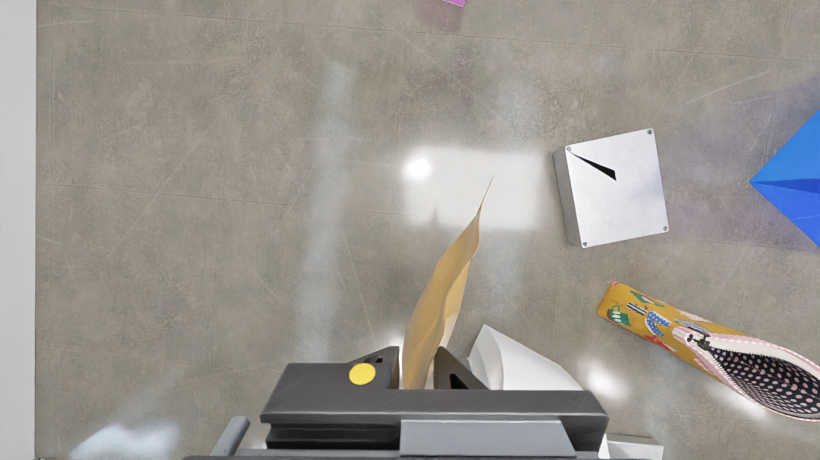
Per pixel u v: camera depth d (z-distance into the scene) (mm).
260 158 456
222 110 453
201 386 482
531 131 441
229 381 480
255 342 474
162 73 452
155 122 457
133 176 463
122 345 481
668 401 461
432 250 457
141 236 469
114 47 452
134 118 458
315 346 472
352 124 448
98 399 488
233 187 460
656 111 435
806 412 334
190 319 475
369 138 449
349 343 470
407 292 462
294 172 456
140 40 450
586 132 439
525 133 442
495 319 461
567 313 457
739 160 435
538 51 434
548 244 451
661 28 427
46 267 477
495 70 438
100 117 459
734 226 441
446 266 181
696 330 328
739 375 421
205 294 472
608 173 402
